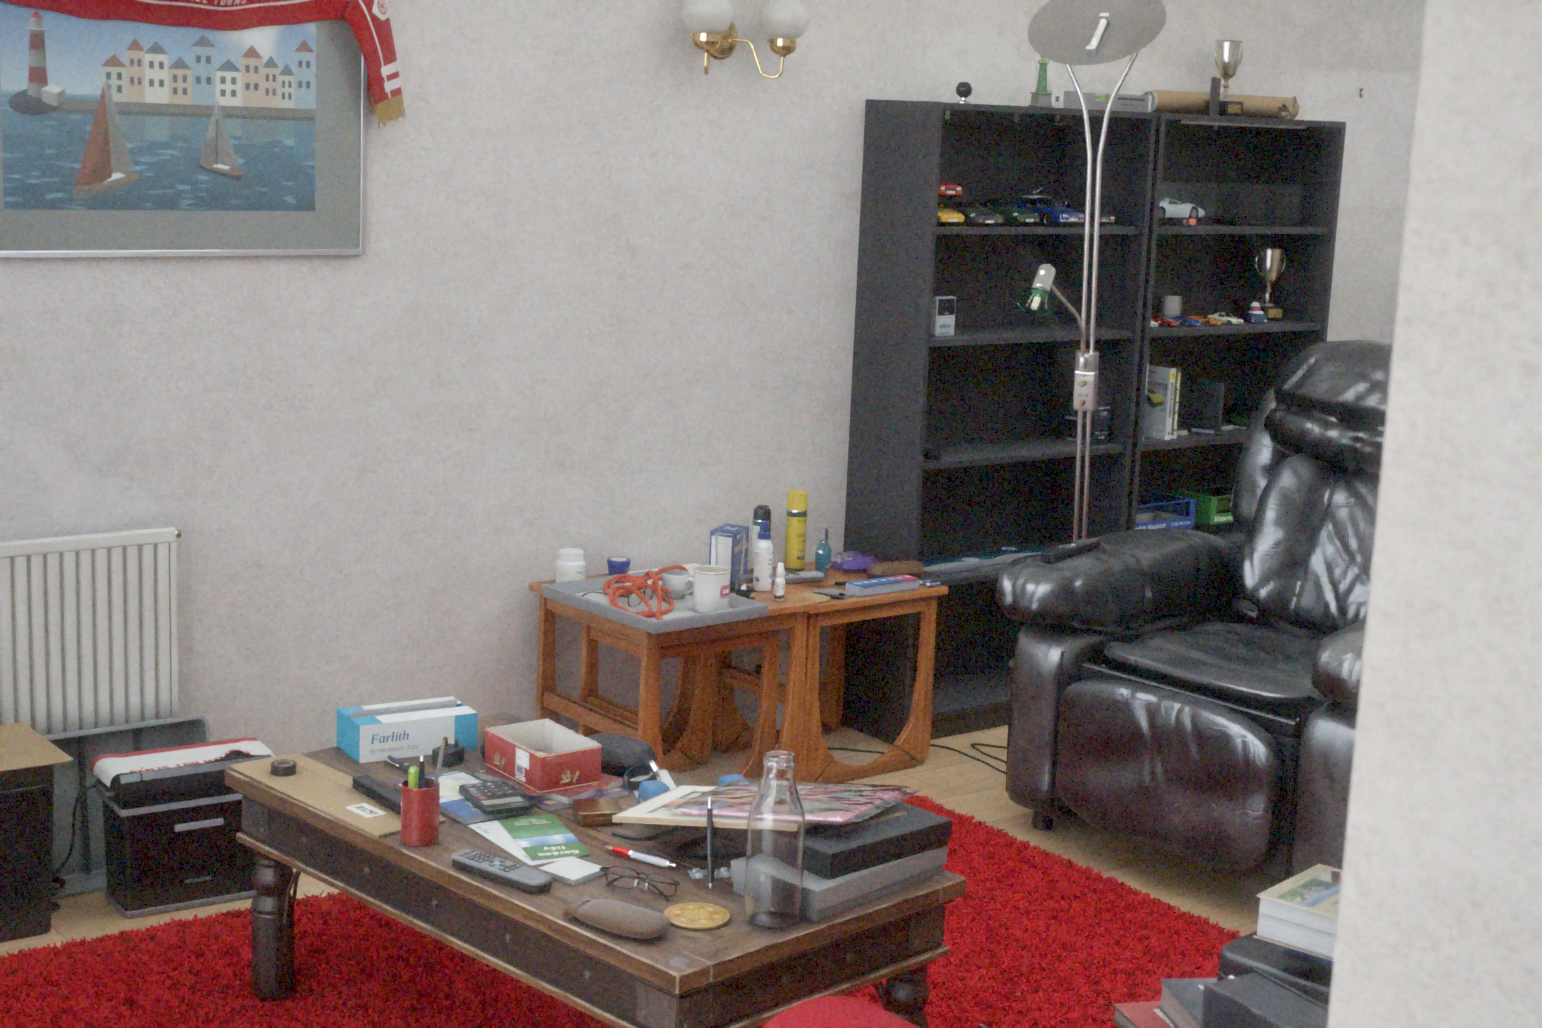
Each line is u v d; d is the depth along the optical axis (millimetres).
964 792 5317
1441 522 1357
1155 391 6168
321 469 4797
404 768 3877
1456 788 1364
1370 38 6781
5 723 4361
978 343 5597
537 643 5234
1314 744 4367
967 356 5926
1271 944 2646
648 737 4857
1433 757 1376
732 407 5477
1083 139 6038
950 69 5730
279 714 4838
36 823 4126
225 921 4220
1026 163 5937
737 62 5301
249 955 4053
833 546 5767
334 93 4643
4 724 4360
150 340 4502
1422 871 1390
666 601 4962
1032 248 6007
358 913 4291
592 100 5064
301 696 4864
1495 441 1322
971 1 5734
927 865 3429
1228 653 4879
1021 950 4257
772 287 5489
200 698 4713
